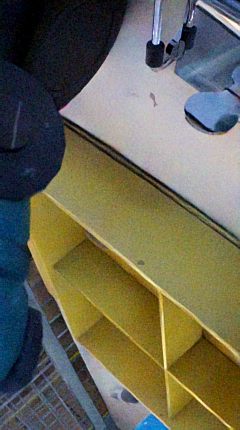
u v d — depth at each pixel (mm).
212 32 100
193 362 344
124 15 186
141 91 218
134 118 238
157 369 474
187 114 107
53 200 263
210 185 230
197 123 106
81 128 288
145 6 173
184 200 257
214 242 242
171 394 394
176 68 119
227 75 107
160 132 230
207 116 107
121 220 252
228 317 222
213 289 229
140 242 245
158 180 263
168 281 233
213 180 225
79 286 380
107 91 239
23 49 138
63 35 148
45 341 707
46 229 357
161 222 249
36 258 385
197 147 217
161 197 257
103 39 172
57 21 140
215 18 96
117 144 269
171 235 245
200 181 234
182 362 345
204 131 106
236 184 214
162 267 237
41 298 1390
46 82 160
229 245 240
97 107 257
